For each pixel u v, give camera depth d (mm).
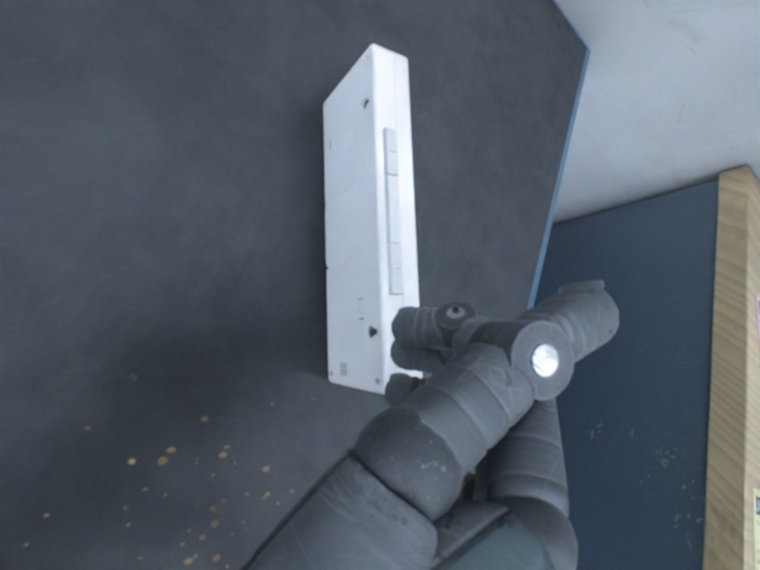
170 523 189
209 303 210
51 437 168
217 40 229
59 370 172
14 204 170
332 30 276
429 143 317
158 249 199
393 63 214
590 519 520
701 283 552
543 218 394
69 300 177
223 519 202
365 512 63
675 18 446
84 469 173
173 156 209
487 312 332
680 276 579
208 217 215
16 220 170
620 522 492
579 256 745
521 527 68
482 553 65
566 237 795
